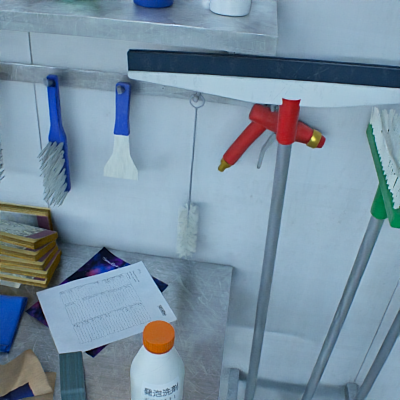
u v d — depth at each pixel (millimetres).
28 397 992
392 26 949
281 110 881
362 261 990
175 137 1153
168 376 905
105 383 1036
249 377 1327
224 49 791
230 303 1439
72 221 1338
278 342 1511
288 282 1365
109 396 1012
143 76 870
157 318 1188
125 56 1056
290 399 1673
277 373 1598
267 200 1220
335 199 1194
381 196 887
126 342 1126
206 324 1184
